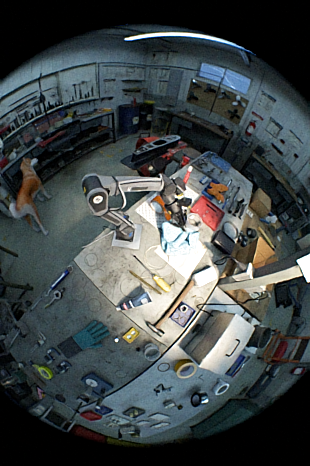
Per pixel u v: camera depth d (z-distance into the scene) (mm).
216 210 860
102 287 601
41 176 1893
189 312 573
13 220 1642
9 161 1106
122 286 613
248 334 348
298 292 1396
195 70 1037
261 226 989
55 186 2002
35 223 1662
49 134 1185
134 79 1758
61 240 1595
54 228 1658
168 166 2395
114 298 585
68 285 583
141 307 577
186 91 1759
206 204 866
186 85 1593
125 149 2580
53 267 1431
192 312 573
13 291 1170
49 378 274
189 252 701
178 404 282
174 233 674
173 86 1739
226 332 363
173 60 963
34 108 913
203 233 773
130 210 798
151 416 213
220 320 452
